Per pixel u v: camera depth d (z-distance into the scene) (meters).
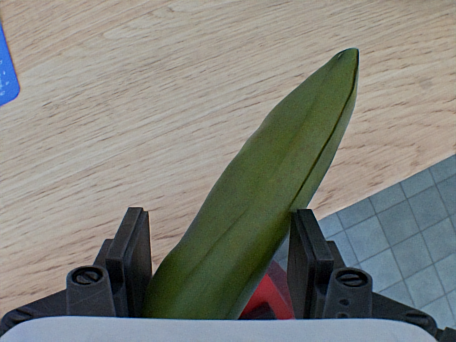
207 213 0.164
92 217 0.330
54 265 0.326
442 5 0.348
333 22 0.346
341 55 0.209
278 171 0.169
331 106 0.186
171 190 0.332
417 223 1.219
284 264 1.209
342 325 0.093
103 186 0.332
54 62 0.344
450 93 0.339
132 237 0.142
